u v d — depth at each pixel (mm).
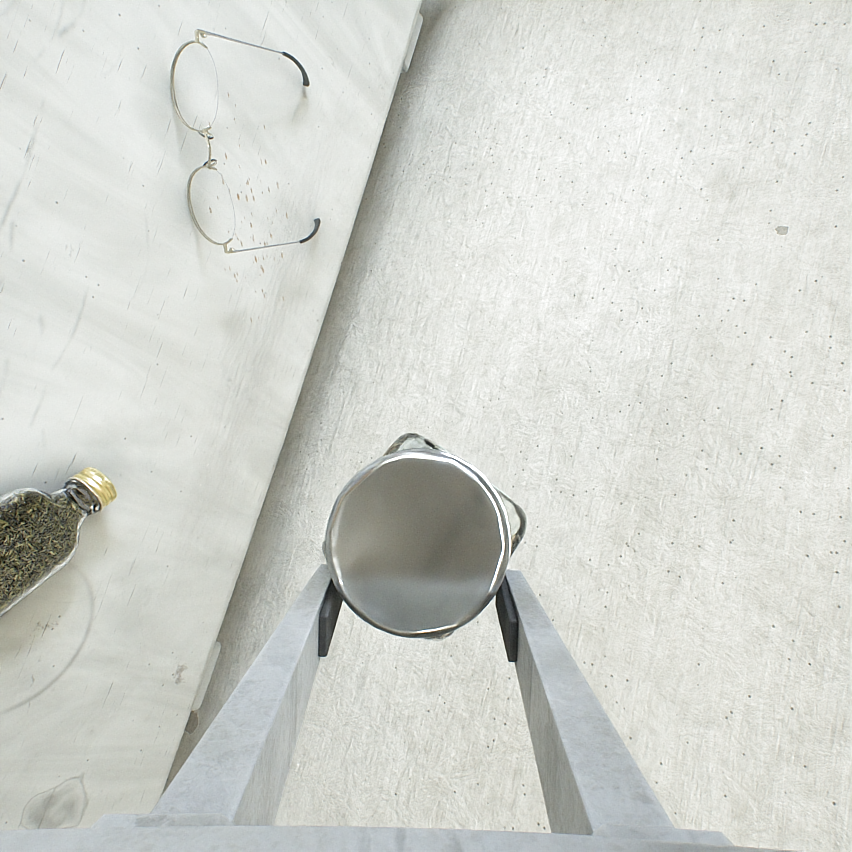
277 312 620
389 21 678
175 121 515
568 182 705
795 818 492
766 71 639
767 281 590
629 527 588
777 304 581
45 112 446
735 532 550
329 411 777
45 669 507
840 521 521
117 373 508
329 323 811
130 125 489
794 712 505
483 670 618
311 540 745
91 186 474
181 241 532
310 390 799
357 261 815
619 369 628
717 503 562
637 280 643
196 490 582
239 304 585
